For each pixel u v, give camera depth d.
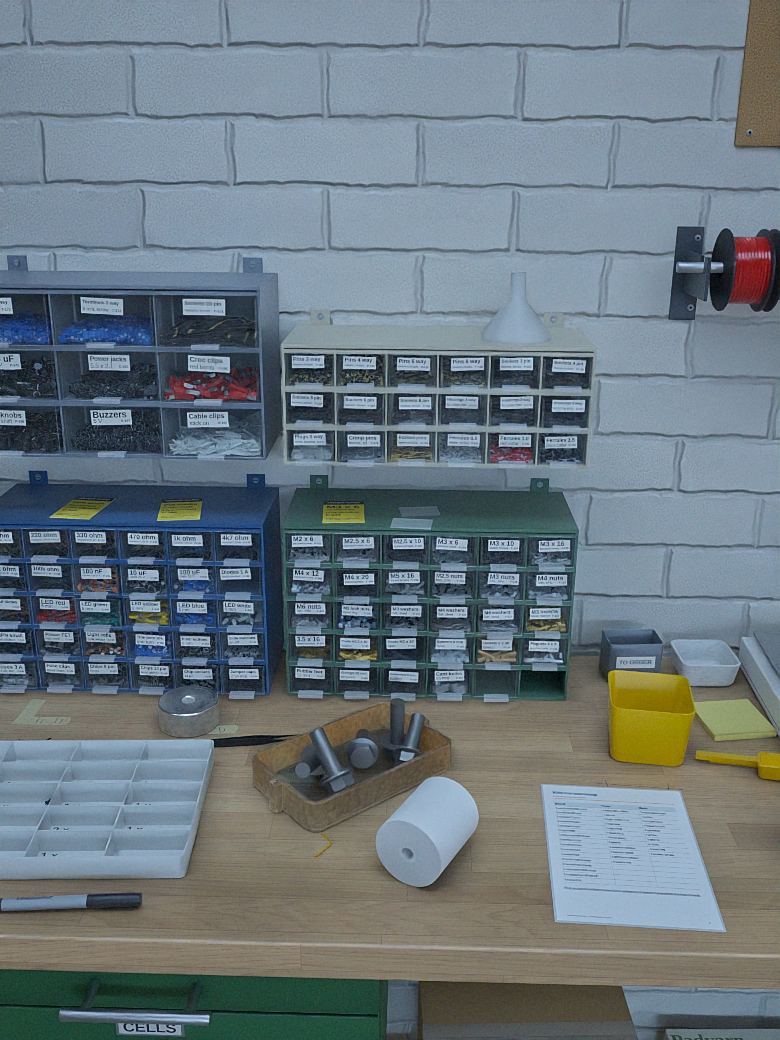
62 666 1.249
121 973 0.939
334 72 1.153
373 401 1.121
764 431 1.279
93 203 1.208
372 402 1.122
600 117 1.161
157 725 1.188
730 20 1.124
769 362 1.250
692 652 1.337
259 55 1.149
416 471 1.309
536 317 1.144
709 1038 1.539
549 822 1.017
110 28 1.143
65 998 0.951
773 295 1.125
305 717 1.208
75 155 1.190
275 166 1.188
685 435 1.283
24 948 0.866
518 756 1.132
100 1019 0.901
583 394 1.122
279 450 1.304
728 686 1.288
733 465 1.295
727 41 1.131
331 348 1.119
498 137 1.171
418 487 1.316
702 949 0.854
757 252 1.106
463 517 1.213
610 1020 1.433
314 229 1.211
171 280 1.141
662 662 1.349
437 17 1.131
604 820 1.021
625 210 1.195
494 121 1.166
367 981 0.934
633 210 1.194
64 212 1.212
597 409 1.275
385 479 1.313
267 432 1.166
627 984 0.862
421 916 0.889
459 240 1.211
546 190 1.189
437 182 1.190
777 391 1.262
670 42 1.133
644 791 1.069
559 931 0.873
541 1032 1.412
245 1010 0.950
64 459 1.316
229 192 1.199
